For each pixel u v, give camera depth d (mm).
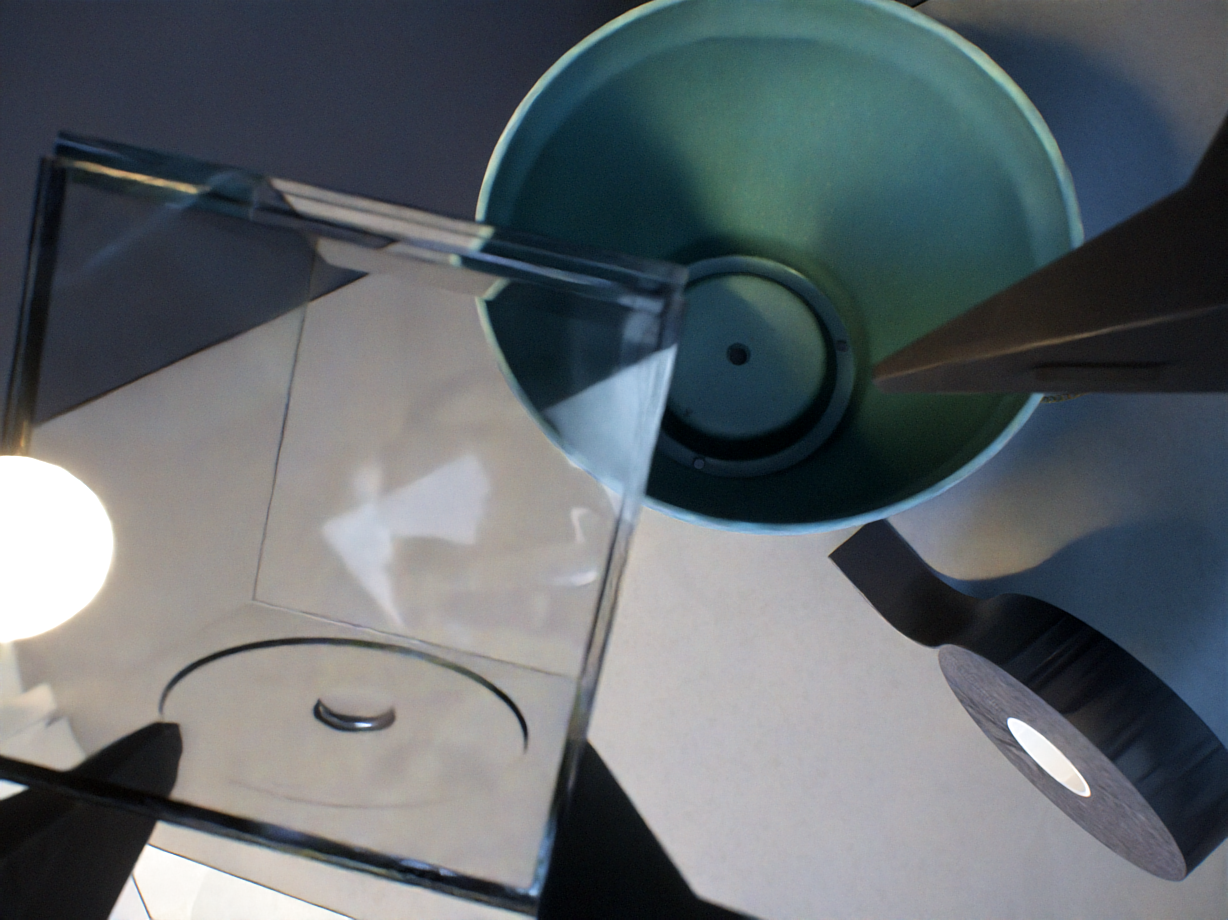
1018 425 208
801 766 293
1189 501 306
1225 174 98
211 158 253
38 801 110
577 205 286
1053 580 302
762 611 306
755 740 296
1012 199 242
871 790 290
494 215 238
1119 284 104
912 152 271
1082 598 300
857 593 306
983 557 306
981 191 255
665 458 303
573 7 268
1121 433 313
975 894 281
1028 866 282
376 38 243
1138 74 347
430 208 327
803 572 308
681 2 243
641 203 305
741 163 303
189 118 237
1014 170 238
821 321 321
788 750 295
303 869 295
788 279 330
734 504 280
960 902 280
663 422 317
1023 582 303
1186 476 308
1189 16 352
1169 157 338
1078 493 309
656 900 90
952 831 286
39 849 103
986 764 290
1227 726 288
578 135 266
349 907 292
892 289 300
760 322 314
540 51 279
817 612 305
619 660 305
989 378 122
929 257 284
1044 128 226
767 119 287
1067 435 314
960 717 294
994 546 307
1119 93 345
